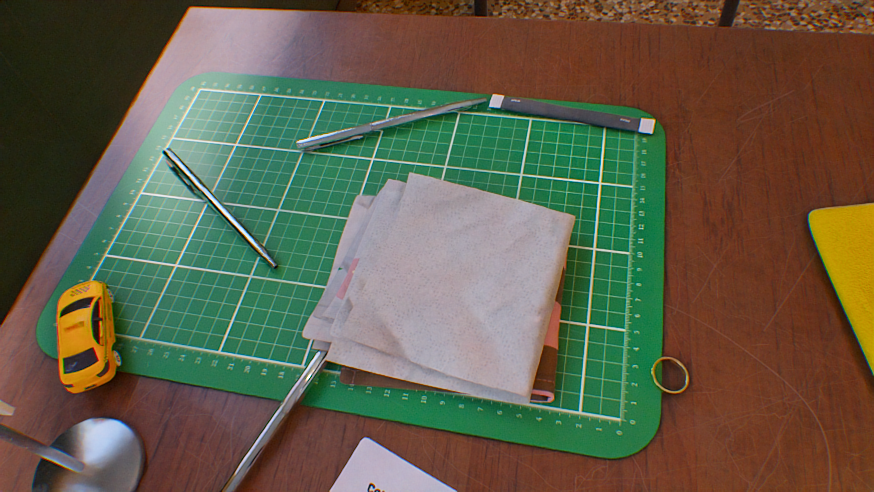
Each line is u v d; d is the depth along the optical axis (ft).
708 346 1.106
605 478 0.999
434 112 1.429
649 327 1.127
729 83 1.452
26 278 2.324
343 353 1.103
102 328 1.144
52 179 2.405
